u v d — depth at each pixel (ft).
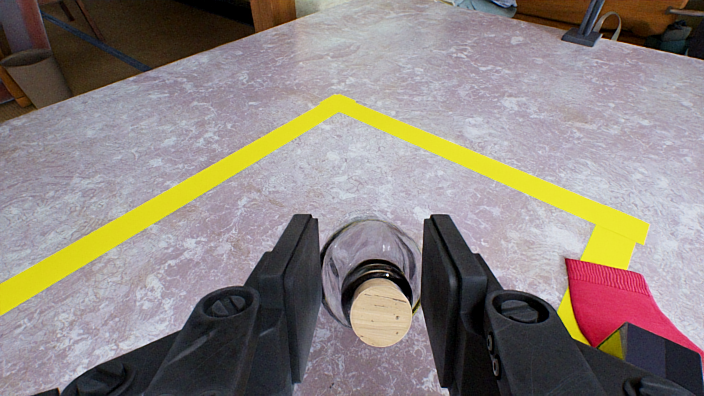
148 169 1.393
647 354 0.675
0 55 5.711
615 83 1.912
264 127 1.608
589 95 1.817
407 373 0.841
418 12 2.790
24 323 0.934
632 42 5.816
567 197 1.273
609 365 0.190
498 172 1.374
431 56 2.175
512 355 0.174
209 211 1.227
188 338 0.190
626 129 1.590
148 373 0.190
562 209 1.229
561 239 1.135
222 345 0.184
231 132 1.579
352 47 2.280
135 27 9.168
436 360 0.285
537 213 1.217
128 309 0.962
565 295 0.989
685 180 1.340
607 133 1.568
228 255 1.092
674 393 0.167
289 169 1.391
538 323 0.196
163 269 1.055
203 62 2.118
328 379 0.832
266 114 1.689
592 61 2.118
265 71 2.028
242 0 9.596
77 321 0.937
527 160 1.430
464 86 1.891
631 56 2.169
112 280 1.028
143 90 1.865
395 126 1.610
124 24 9.334
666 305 0.967
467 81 1.933
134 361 0.199
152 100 1.788
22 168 1.399
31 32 6.192
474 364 0.221
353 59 2.145
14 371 0.846
